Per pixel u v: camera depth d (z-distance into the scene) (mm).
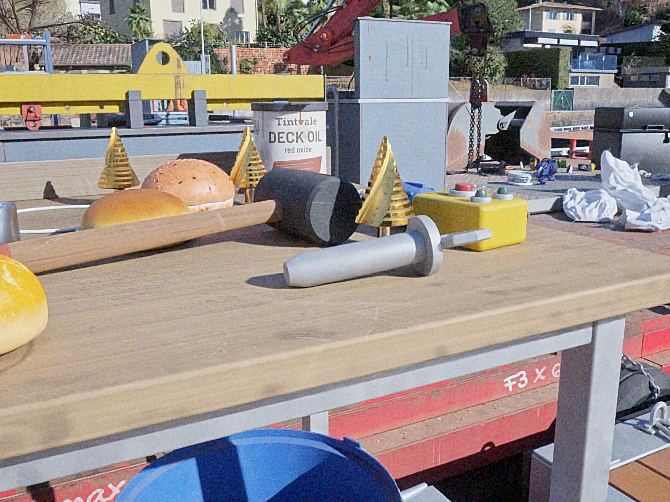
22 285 322
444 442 2000
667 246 3989
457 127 7174
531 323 403
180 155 919
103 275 472
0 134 2714
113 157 758
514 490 2349
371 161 3532
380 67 3442
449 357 434
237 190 868
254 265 496
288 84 3309
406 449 1932
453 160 7229
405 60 3505
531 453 1710
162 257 524
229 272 477
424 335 364
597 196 4957
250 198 770
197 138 3133
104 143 2938
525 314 399
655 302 458
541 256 514
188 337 347
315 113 831
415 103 3590
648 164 6967
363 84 3415
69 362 315
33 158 2812
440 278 455
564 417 536
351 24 7142
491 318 386
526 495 1729
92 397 283
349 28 7201
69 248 467
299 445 786
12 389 286
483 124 7810
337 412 1920
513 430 2137
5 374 301
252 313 385
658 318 2568
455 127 7154
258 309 392
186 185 670
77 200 831
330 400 395
